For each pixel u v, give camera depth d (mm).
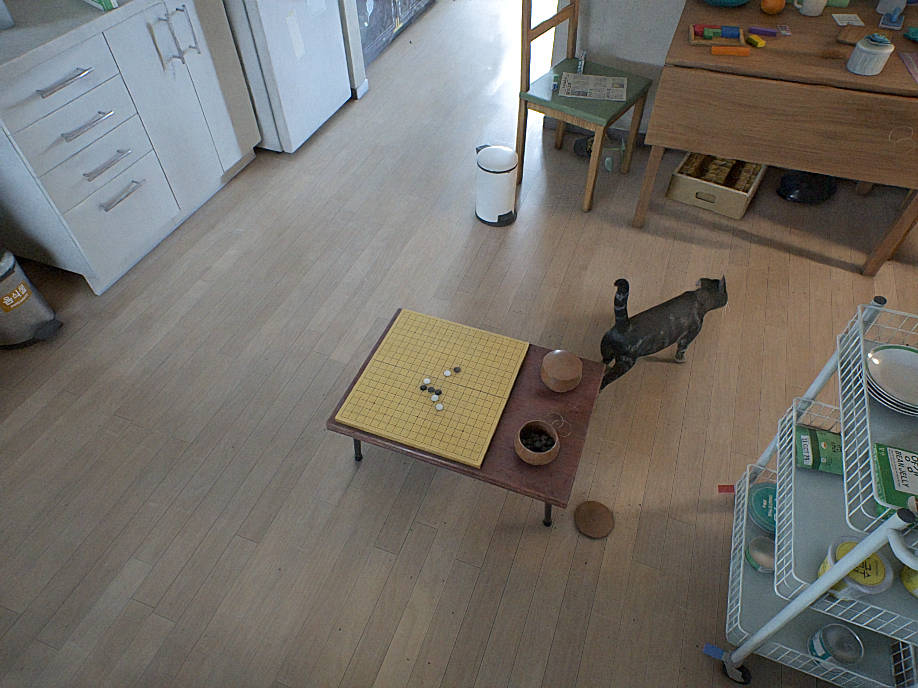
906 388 1103
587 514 1723
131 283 2384
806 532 1260
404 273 2428
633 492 1788
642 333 1855
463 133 3149
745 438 1914
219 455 1871
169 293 2348
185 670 1480
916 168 2021
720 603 1582
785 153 2124
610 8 2692
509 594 1593
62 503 1769
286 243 2552
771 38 2151
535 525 1719
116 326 2231
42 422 1954
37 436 1919
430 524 1720
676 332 1932
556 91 2520
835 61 2026
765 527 1535
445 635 1527
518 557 1658
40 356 2136
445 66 3660
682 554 1666
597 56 2851
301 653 1501
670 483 1808
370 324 2240
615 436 1917
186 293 2348
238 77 2648
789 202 2742
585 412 1681
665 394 2027
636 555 1663
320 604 1577
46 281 2389
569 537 1696
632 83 2564
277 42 2626
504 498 1774
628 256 2499
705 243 2553
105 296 2335
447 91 3452
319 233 2597
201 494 1784
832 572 1028
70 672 1481
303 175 2888
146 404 1999
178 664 1488
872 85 1922
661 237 2581
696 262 2473
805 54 2064
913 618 1072
